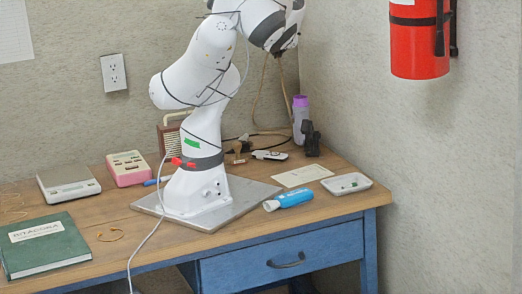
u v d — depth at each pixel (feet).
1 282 6.971
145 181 8.585
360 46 8.382
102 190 8.576
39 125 8.950
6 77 8.671
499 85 6.442
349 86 8.782
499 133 6.563
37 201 8.435
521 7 6.036
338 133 9.256
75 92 8.987
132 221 7.863
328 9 8.873
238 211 7.787
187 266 7.996
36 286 7.001
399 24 6.573
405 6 6.490
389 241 8.650
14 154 8.943
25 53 8.667
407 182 8.058
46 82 8.840
